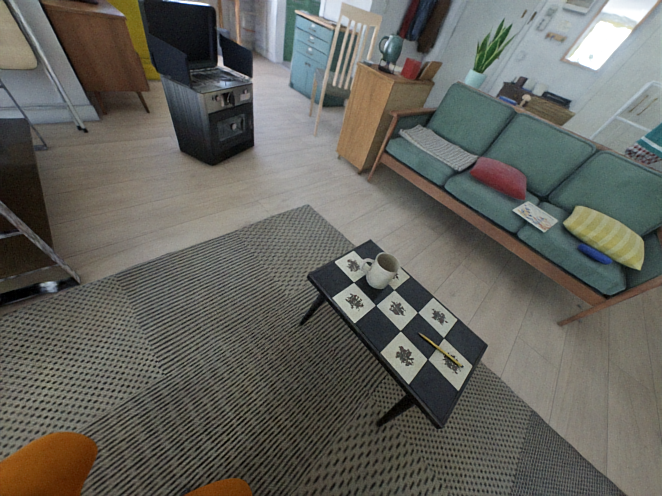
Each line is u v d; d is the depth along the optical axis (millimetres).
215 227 1319
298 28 2774
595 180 1464
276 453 759
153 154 1607
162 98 2166
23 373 739
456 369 676
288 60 4166
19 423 670
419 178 1749
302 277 1232
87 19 1418
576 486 903
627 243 1224
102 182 1335
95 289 951
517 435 974
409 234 1712
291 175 1845
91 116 1667
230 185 1588
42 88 1451
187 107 1420
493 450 916
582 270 1261
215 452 727
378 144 1948
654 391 1306
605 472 967
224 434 759
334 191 1844
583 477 930
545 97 2742
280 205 1577
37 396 714
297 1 3564
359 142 1939
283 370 922
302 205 1633
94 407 728
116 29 1517
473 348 736
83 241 1078
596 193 1475
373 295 778
